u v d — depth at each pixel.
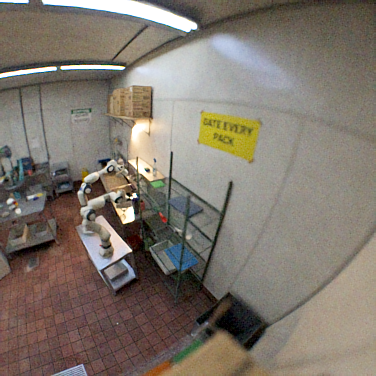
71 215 3.175
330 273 0.713
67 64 1.579
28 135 2.839
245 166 1.130
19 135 2.659
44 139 3.199
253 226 1.192
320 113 0.622
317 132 0.669
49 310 1.349
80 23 0.734
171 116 1.704
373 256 0.389
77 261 2.205
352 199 0.582
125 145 3.321
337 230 0.671
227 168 1.274
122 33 1.078
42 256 2.062
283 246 0.998
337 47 0.402
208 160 1.426
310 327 0.506
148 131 2.250
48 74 1.960
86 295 1.743
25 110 2.512
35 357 0.767
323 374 0.194
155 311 1.761
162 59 1.553
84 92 3.352
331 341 0.289
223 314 1.634
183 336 1.492
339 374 0.153
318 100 0.605
